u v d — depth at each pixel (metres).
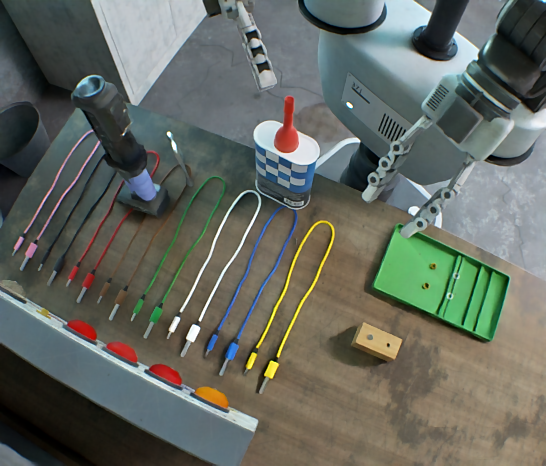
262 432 0.728
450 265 0.802
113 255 0.808
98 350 0.500
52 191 0.843
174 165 0.856
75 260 0.805
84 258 0.806
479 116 0.383
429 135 0.779
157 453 0.716
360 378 0.752
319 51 0.885
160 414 0.448
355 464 0.713
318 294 0.790
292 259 0.807
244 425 0.462
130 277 0.797
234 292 0.791
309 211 0.831
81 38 1.520
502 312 0.781
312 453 0.719
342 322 0.777
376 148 0.935
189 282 0.795
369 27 0.759
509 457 0.709
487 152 0.410
